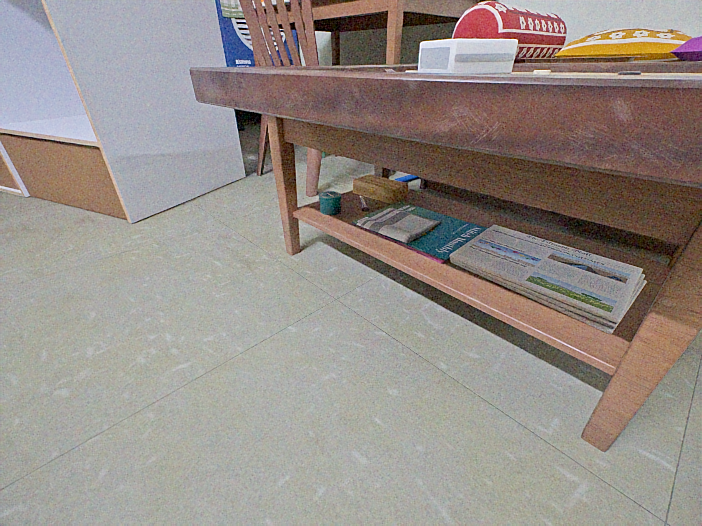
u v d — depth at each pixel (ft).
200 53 4.161
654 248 3.236
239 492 1.454
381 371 2.008
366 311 2.487
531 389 1.899
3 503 1.435
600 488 1.469
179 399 1.851
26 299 2.635
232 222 3.869
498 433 1.677
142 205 3.882
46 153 3.930
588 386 1.917
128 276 2.906
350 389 1.899
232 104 1.820
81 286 2.781
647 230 1.198
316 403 1.823
